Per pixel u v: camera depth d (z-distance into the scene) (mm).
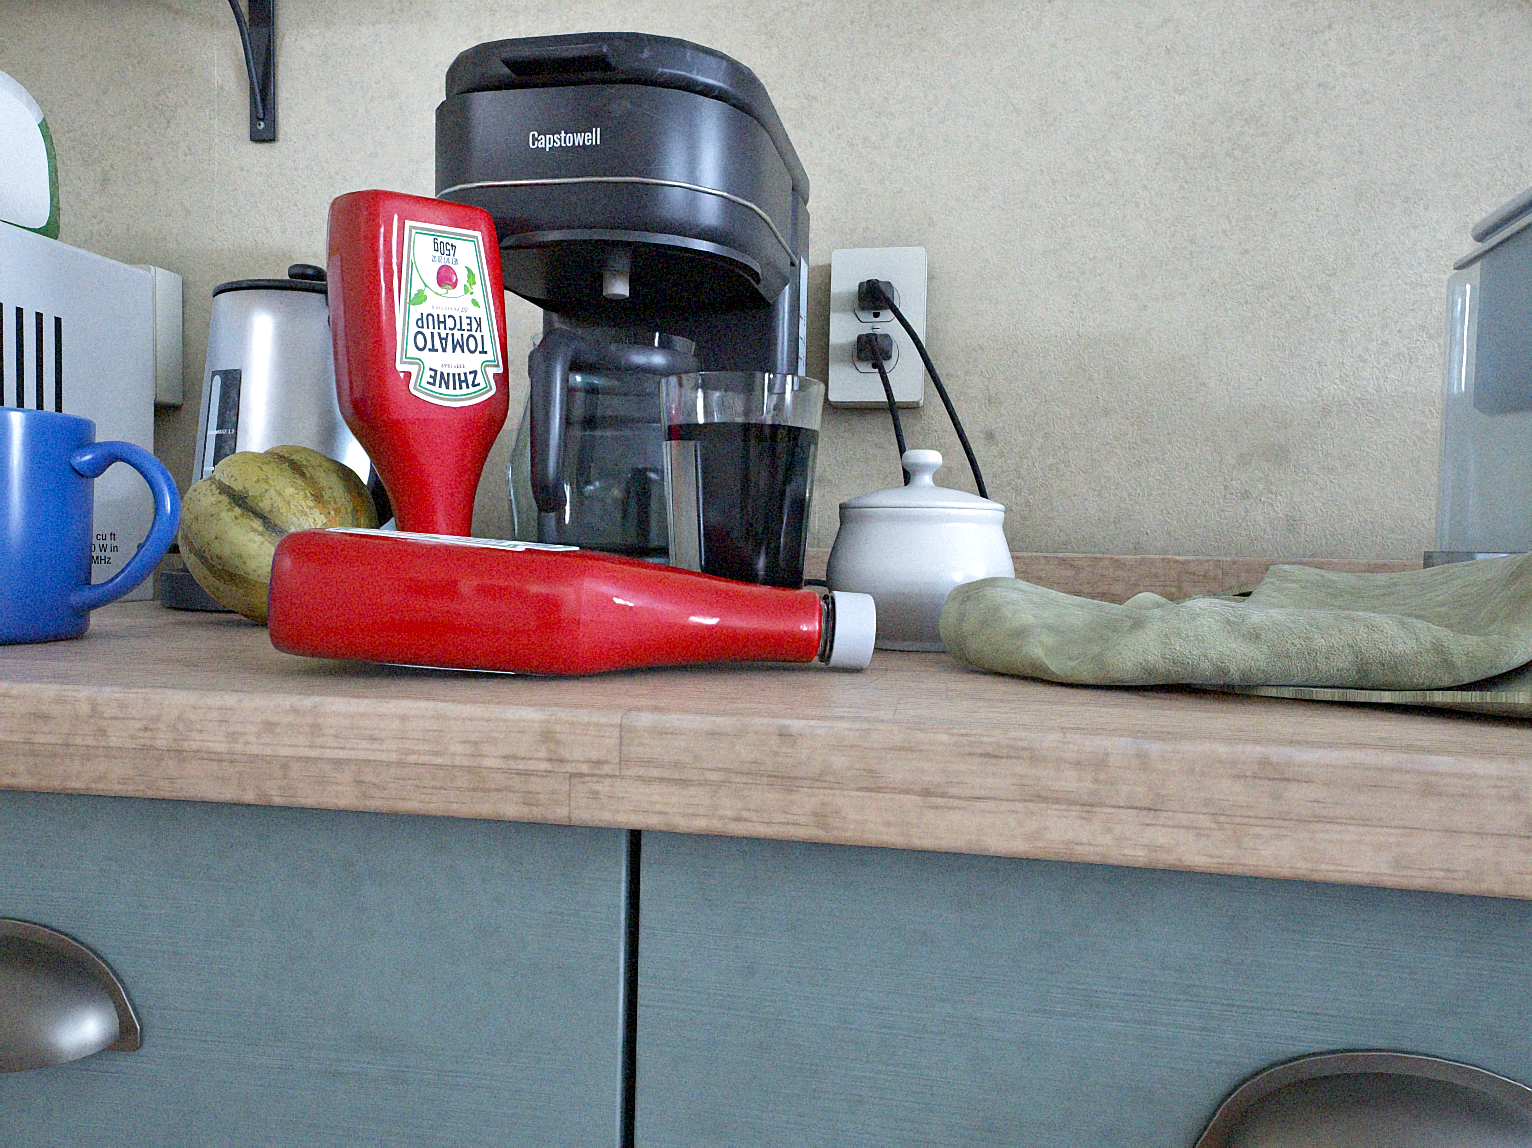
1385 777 262
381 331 482
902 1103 306
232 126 931
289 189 923
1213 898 290
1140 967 294
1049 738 277
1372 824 263
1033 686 370
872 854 306
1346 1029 285
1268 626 347
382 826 334
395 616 345
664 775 294
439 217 498
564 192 540
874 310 799
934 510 466
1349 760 264
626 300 675
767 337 684
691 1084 317
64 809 353
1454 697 316
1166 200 796
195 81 936
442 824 330
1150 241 798
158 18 941
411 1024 333
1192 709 325
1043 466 815
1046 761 276
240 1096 344
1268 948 288
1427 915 281
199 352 942
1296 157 779
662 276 611
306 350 644
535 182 541
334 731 312
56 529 446
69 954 352
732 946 314
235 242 933
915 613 468
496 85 548
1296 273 781
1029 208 813
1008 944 300
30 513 436
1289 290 782
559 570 352
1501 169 757
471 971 329
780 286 661
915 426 832
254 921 342
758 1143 314
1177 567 757
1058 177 809
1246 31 784
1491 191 758
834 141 838
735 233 565
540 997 325
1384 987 283
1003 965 300
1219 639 348
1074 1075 298
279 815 340
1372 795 262
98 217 956
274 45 922
